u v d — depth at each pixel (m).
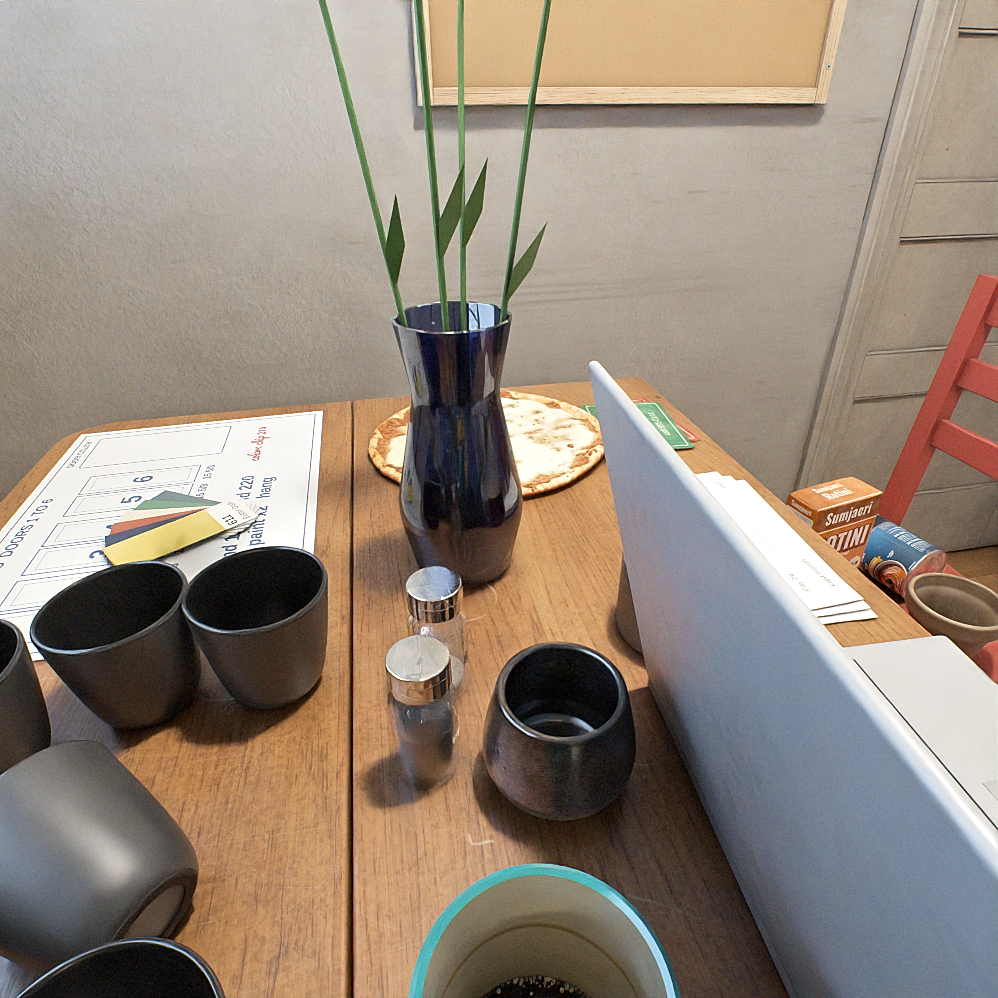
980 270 1.358
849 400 1.454
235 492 0.649
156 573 0.410
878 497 0.840
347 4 0.832
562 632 0.466
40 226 0.890
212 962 0.283
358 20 0.843
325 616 0.397
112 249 0.922
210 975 0.207
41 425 1.029
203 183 0.903
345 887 0.312
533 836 0.333
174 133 0.866
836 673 0.130
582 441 0.715
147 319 0.980
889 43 0.983
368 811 0.346
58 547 0.569
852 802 0.140
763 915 0.273
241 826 0.339
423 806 0.348
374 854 0.325
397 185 0.953
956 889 0.106
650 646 0.364
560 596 0.502
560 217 1.023
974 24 1.093
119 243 0.920
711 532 0.184
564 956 0.243
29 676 0.347
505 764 0.322
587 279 1.083
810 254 1.138
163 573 0.408
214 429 0.786
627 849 0.326
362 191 0.948
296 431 0.777
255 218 0.939
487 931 0.227
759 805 0.223
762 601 0.159
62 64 0.805
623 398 0.256
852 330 1.215
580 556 0.548
